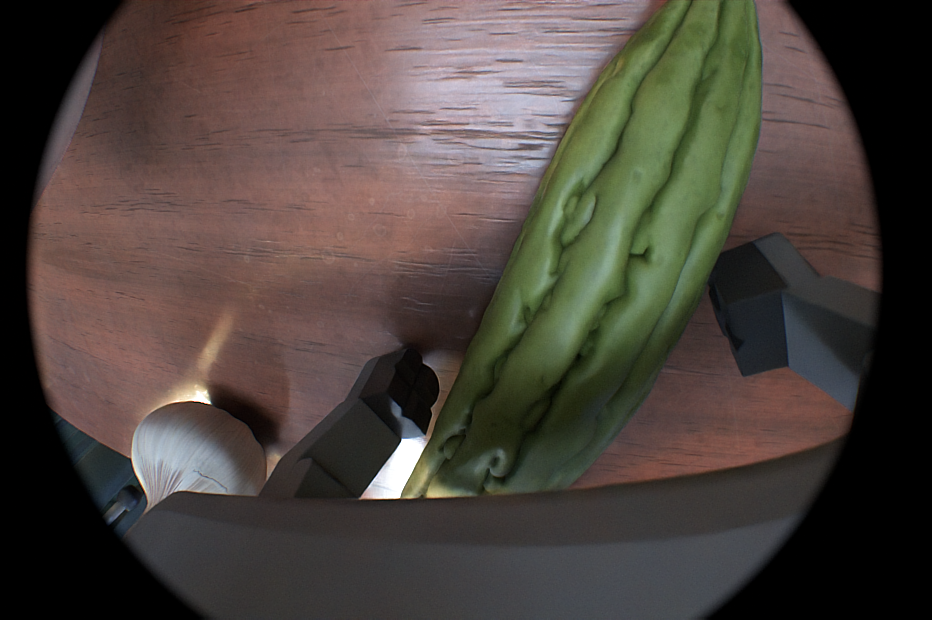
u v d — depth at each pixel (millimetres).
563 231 60
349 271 107
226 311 126
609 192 53
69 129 66
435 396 103
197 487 116
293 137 94
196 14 86
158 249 122
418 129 86
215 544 58
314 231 104
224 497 71
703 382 95
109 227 125
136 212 118
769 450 99
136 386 164
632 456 111
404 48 79
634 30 68
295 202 101
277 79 89
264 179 101
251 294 119
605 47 71
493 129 82
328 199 99
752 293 54
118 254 129
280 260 111
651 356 59
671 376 97
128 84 99
